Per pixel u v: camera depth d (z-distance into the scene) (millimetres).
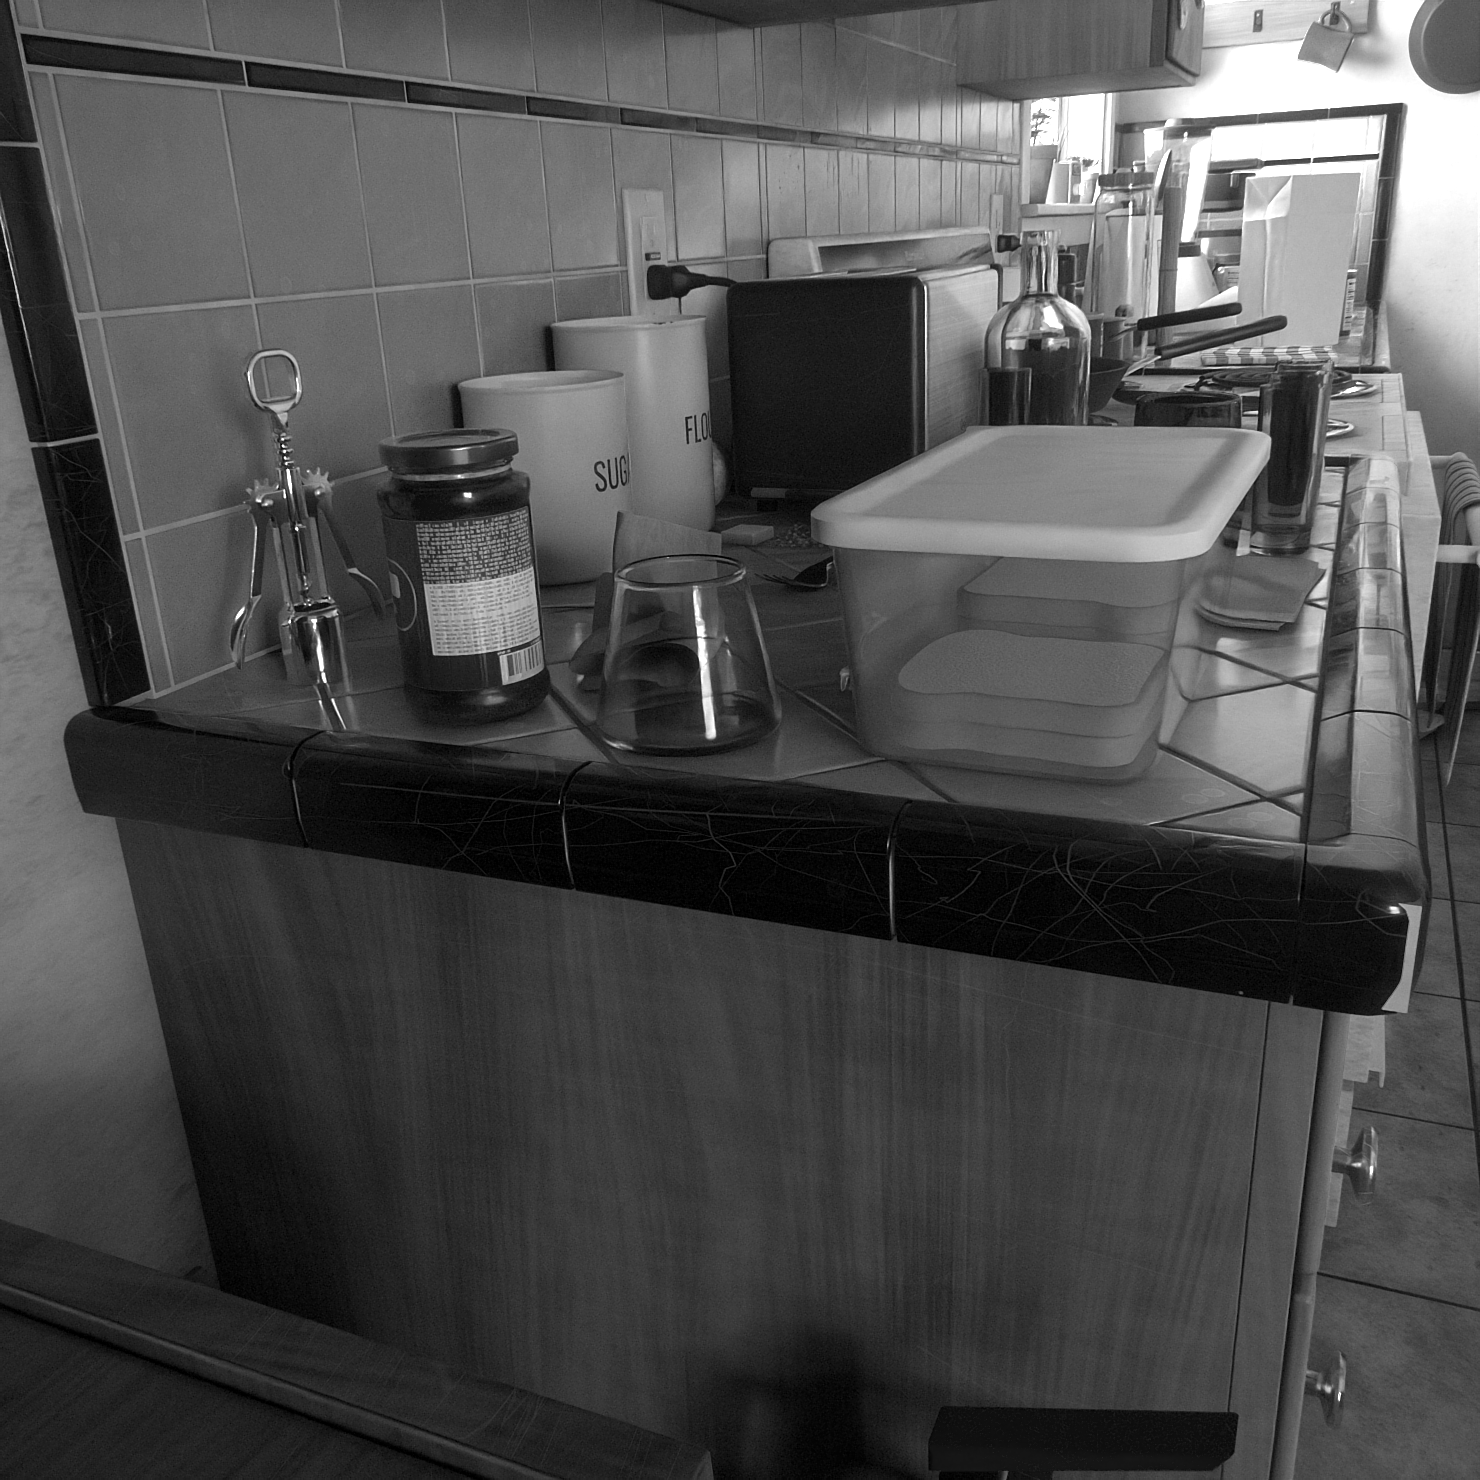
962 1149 591
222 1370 388
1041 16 1933
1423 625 1302
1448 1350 1450
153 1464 362
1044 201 2581
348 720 697
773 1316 669
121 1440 370
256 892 713
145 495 725
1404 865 477
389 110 873
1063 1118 566
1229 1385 578
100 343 690
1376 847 489
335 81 824
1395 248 3161
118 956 750
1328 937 475
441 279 939
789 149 1466
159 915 751
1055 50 1941
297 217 807
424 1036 700
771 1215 647
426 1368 379
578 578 947
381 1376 378
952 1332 628
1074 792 565
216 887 724
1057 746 584
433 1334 780
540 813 595
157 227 715
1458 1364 1432
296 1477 356
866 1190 620
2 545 661
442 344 946
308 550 844
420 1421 364
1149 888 495
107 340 695
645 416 1022
